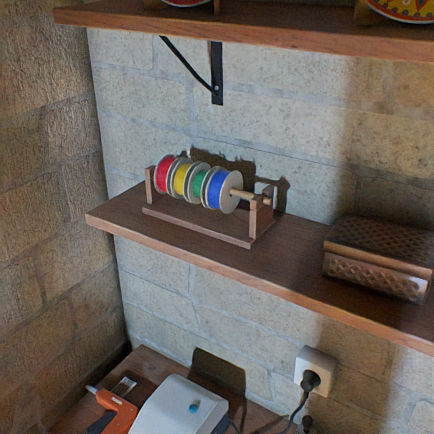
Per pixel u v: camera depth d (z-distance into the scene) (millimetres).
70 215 1064
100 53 972
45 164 972
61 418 1131
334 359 956
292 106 787
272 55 769
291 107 789
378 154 740
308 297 676
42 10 875
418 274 627
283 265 739
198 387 1052
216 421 1027
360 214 798
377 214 780
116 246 1210
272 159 848
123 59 945
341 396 993
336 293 680
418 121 688
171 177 825
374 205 777
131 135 1020
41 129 941
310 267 734
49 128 956
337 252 676
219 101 860
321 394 967
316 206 838
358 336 904
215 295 1080
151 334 1286
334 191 806
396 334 619
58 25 912
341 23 555
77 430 1103
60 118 971
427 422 896
